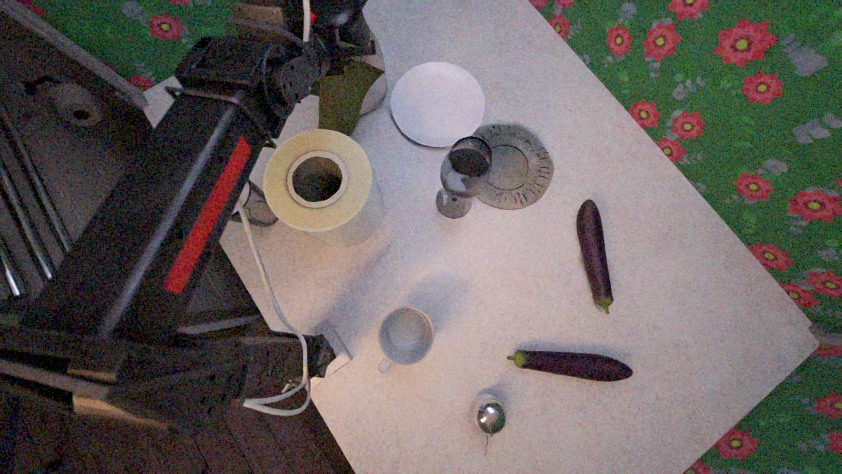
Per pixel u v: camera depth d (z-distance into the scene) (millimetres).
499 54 710
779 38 423
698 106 560
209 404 206
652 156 669
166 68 663
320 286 603
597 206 645
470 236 628
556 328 597
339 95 551
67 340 141
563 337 594
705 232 639
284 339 396
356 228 514
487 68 702
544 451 555
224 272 1394
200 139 204
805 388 547
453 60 704
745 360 592
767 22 424
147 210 178
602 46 650
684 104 579
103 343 142
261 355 302
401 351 554
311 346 434
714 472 521
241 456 1342
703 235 638
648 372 584
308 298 598
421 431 558
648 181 658
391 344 557
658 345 594
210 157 202
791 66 429
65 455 1328
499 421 505
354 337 586
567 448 557
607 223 638
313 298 598
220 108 218
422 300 602
